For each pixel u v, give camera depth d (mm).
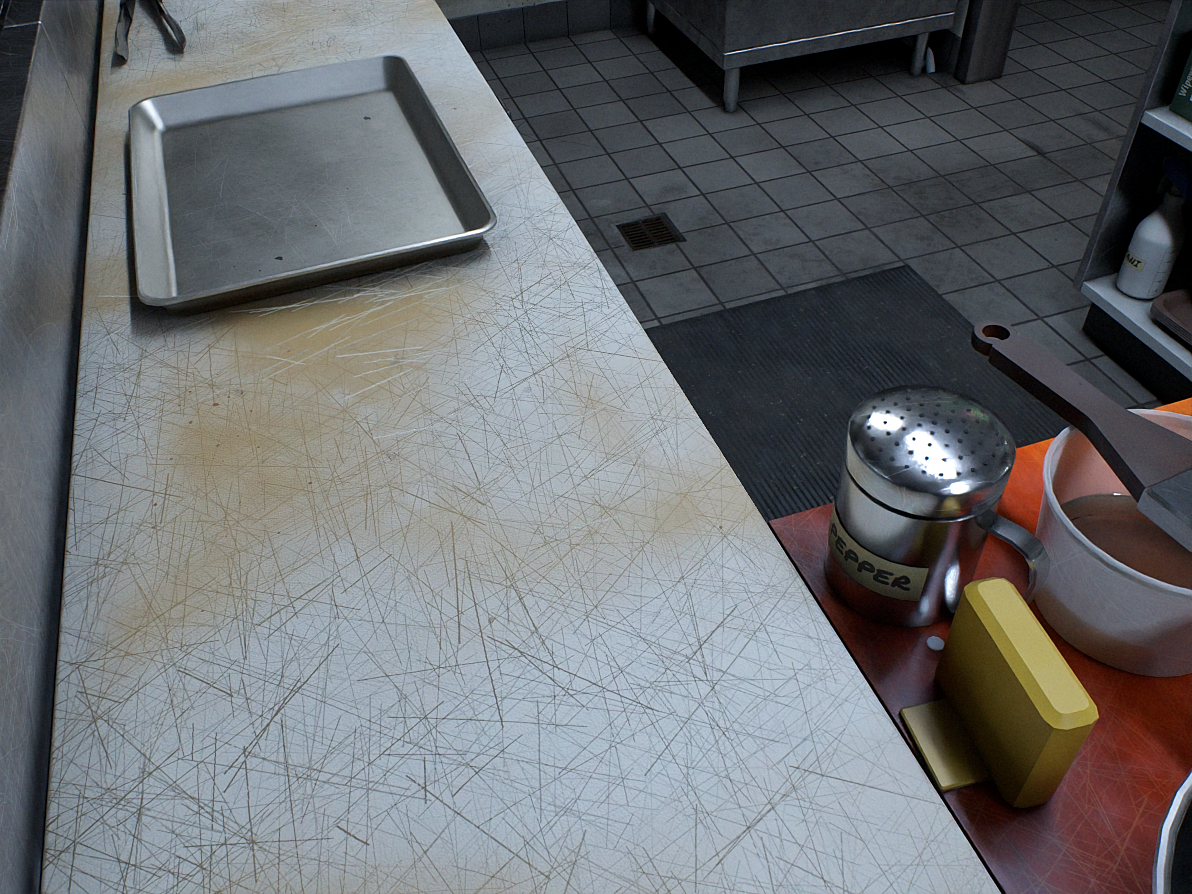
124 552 502
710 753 410
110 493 533
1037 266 2299
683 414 563
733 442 1900
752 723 419
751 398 1991
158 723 429
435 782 405
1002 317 2162
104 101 902
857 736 413
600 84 3113
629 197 2597
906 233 2422
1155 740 434
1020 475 553
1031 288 2236
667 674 438
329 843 388
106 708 436
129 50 989
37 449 516
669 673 438
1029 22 3349
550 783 402
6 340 513
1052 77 3031
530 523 506
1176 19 1657
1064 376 484
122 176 796
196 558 497
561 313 638
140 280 639
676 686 433
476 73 917
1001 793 413
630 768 406
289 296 663
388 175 779
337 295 662
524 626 460
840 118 2883
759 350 2103
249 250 705
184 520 517
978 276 2278
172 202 760
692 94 3036
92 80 931
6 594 429
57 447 549
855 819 387
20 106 668
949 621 483
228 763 414
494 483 528
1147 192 1909
